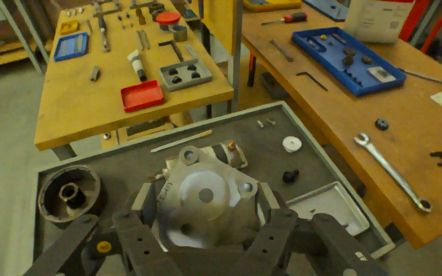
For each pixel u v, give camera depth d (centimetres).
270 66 74.4
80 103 63.0
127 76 70.1
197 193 17.9
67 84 68.8
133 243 9.7
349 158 53.0
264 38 83.8
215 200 17.7
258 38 83.8
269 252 9.3
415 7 130.6
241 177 18.0
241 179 17.9
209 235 16.1
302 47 78.8
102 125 58.2
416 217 41.9
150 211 15.2
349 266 9.2
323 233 11.3
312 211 47.0
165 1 108.9
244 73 147.7
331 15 96.7
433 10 162.6
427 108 61.6
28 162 163.0
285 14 98.3
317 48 79.6
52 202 48.3
